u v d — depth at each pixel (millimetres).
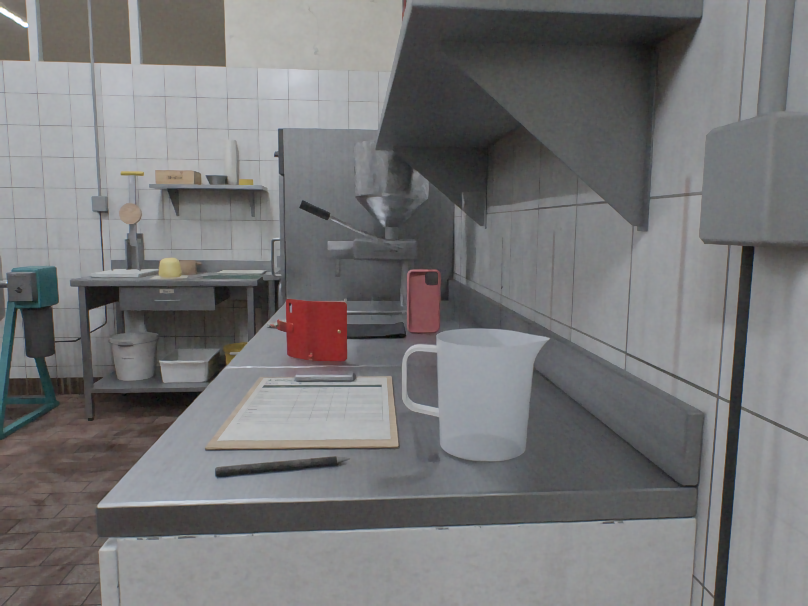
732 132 478
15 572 1988
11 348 3311
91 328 4030
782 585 493
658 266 693
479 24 625
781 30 460
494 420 655
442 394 685
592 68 695
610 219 824
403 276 1869
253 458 673
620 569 612
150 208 3961
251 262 4040
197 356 3981
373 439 724
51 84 3813
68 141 3866
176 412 3700
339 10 3899
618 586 614
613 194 717
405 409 858
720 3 574
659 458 649
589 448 712
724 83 568
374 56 3955
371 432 747
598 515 602
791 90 481
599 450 706
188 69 3869
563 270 1011
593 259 883
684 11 599
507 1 583
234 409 852
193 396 4049
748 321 535
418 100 1002
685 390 637
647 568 614
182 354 3972
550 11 590
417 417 823
